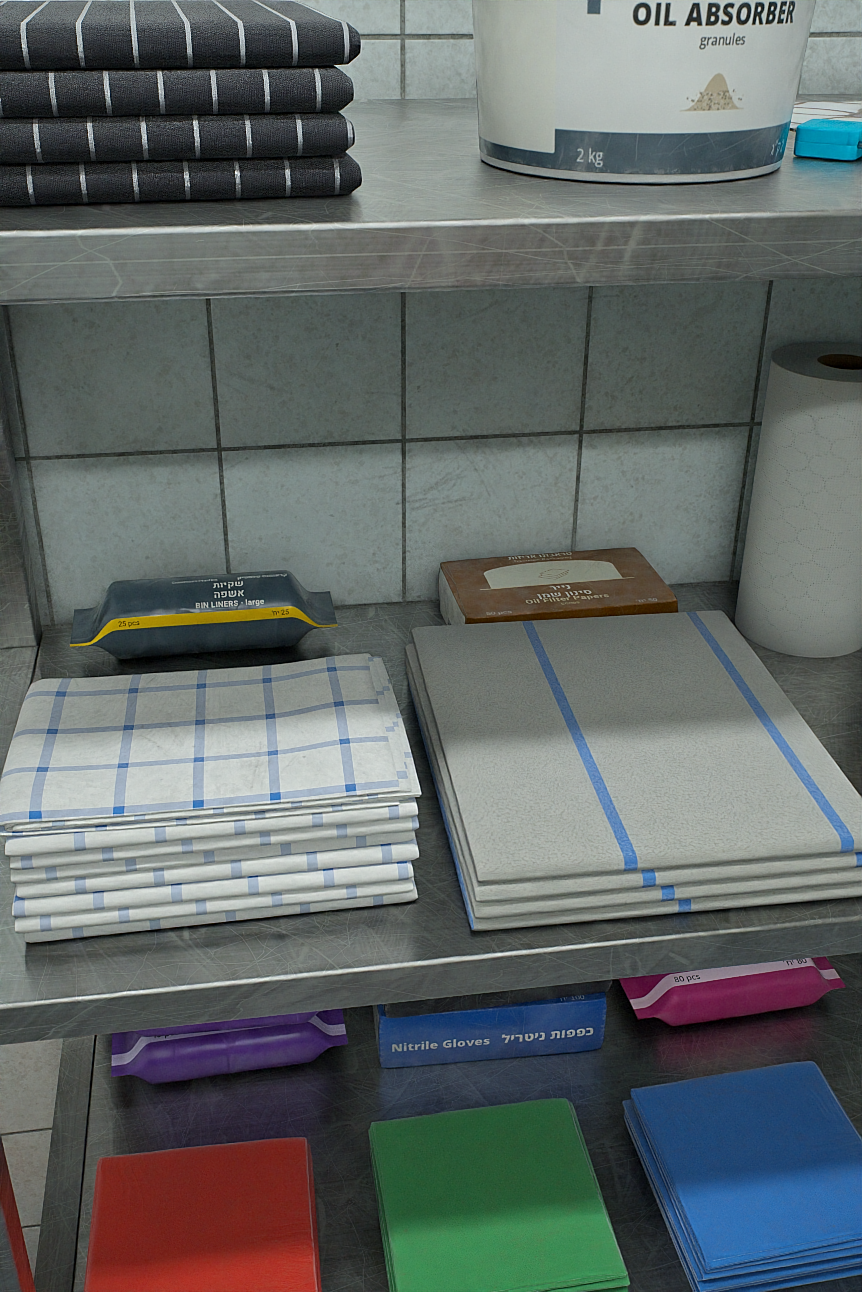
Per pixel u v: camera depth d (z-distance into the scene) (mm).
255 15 584
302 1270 981
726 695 906
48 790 728
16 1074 1328
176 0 706
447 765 836
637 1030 1245
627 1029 1246
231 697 824
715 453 1108
